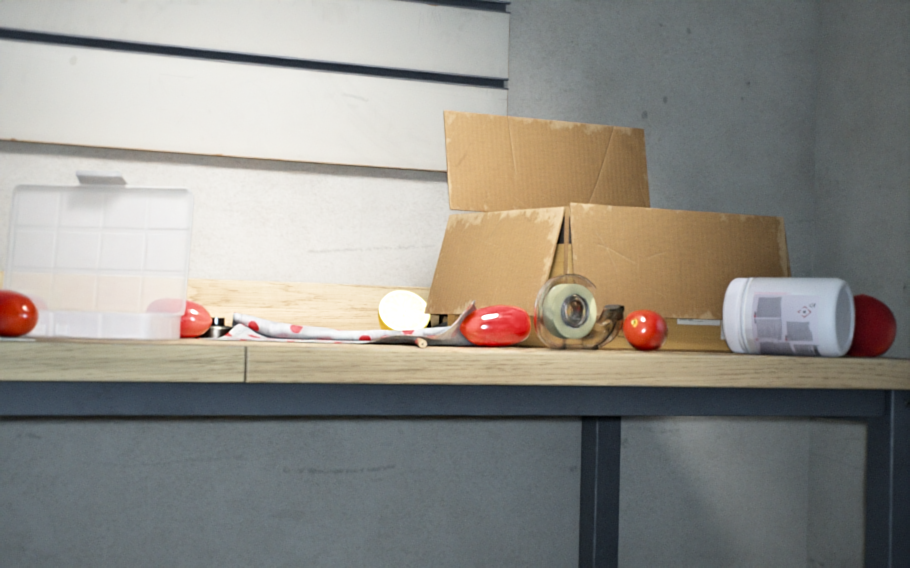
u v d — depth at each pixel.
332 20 2.379
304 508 2.378
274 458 2.359
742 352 2.012
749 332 1.979
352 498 2.410
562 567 2.558
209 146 2.300
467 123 2.235
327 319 2.371
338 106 2.382
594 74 2.587
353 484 2.411
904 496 2.023
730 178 2.695
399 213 2.444
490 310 1.928
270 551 2.356
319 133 2.370
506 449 2.518
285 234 2.368
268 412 1.688
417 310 2.262
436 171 2.468
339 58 2.383
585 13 2.580
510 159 2.258
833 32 2.741
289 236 2.371
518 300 2.013
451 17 2.460
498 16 2.493
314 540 2.385
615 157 2.341
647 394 1.881
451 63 2.459
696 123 2.667
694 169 2.665
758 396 1.946
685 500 2.655
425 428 2.460
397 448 2.441
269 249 2.358
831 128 2.737
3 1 2.183
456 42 2.463
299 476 2.375
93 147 2.250
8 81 2.185
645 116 2.626
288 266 2.370
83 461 2.244
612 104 2.601
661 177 2.639
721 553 2.683
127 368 1.590
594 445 2.525
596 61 2.588
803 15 2.757
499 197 2.240
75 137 2.221
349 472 2.408
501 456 2.514
